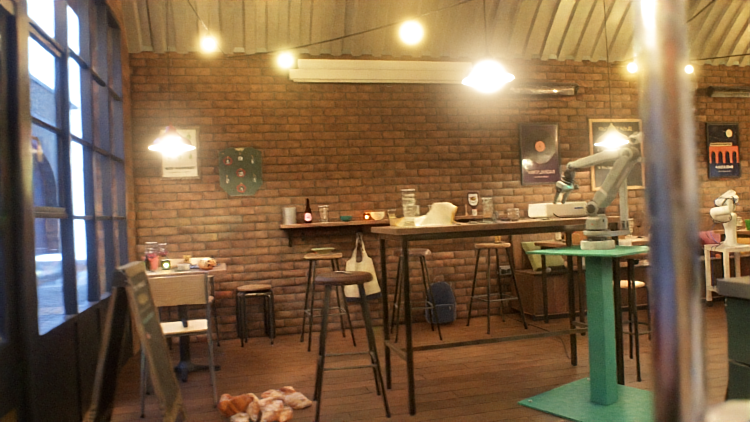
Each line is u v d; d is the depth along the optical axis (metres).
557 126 5.902
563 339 4.547
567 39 5.796
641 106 0.560
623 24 5.801
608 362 2.977
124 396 3.546
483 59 3.396
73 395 3.022
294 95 5.298
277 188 5.246
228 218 5.138
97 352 3.567
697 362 0.534
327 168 5.355
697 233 0.539
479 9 5.388
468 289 5.657
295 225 4.997
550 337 4.640
